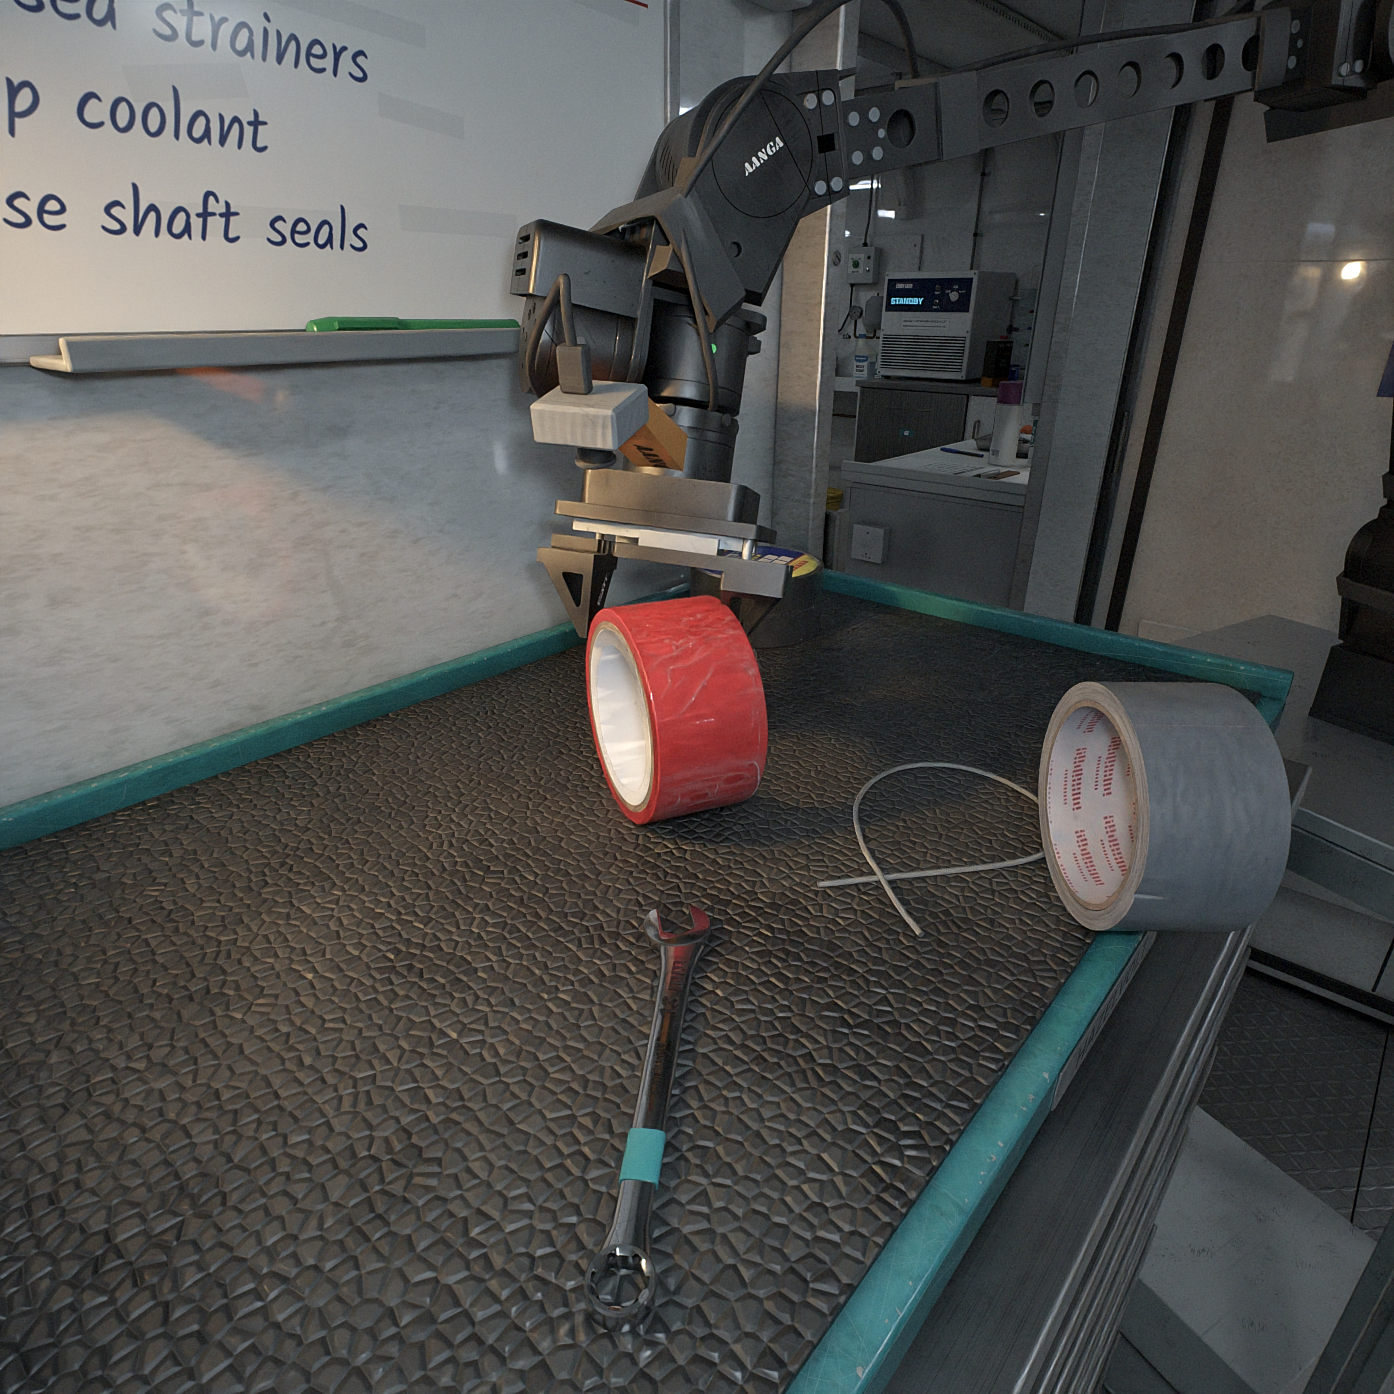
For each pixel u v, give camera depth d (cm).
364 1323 23.4
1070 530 170.8
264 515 50.6
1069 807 41.9
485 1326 23.4
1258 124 136.6
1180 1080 45.3
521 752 53.1
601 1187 27.0
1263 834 32.5
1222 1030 163.6
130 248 41.6
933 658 67.5
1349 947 164.0
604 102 59.2
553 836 44.8
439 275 53.7
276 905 39.6
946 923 38.6
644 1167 27.0
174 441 46.0
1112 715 35.4
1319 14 46.8
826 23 69.6
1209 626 162.9
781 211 39.4
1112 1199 31.2
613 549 48.1
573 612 47.2
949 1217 26.6
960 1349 26.4
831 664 66.3
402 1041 32.3
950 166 414.2
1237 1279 97.1
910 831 45.4
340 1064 31.4
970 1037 32.6
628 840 44.5
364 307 50.8
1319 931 166.6
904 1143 28.5
